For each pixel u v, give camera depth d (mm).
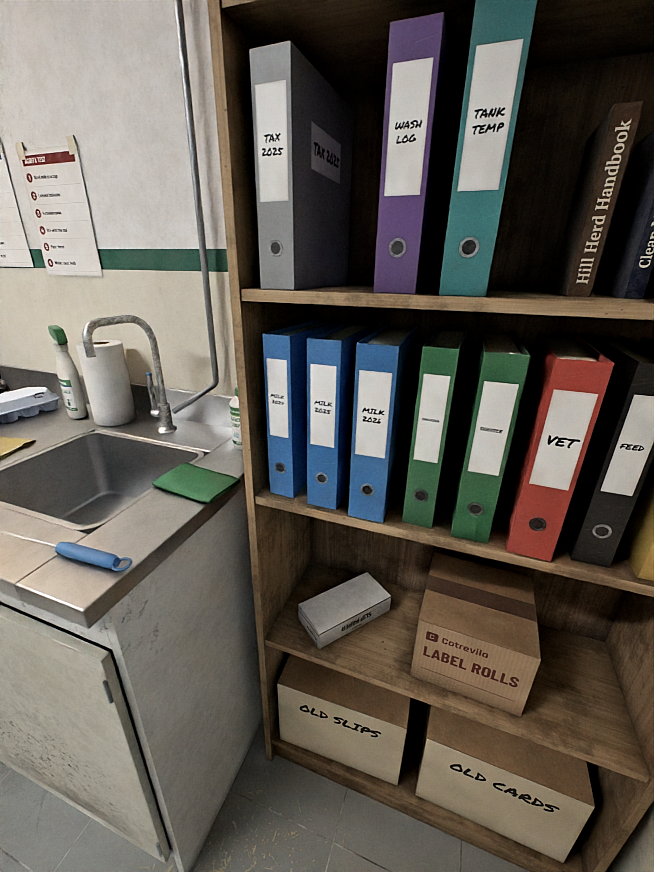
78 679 639
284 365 649
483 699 784
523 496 575
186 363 1063
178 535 660
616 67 571
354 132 716
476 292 501
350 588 1001
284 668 1020
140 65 814
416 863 929
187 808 853
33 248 1101
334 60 588
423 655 803
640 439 507
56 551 587
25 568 568
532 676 717
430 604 806
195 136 829
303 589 1062
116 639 580
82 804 902
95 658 589
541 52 558
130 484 1056
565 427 518
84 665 610
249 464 726
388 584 1083
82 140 924
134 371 1141
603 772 835
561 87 599
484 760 834
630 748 718
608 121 470
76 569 567
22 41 885
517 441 717
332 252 706
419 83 450
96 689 628
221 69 495
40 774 932
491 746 859
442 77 474
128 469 1040
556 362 495
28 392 1146
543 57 571
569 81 594
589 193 506
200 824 924
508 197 673
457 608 798
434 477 630
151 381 1009
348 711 934
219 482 782
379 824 993
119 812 827
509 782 828
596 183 488
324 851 946
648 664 737
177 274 970
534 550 600
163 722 719
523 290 686
